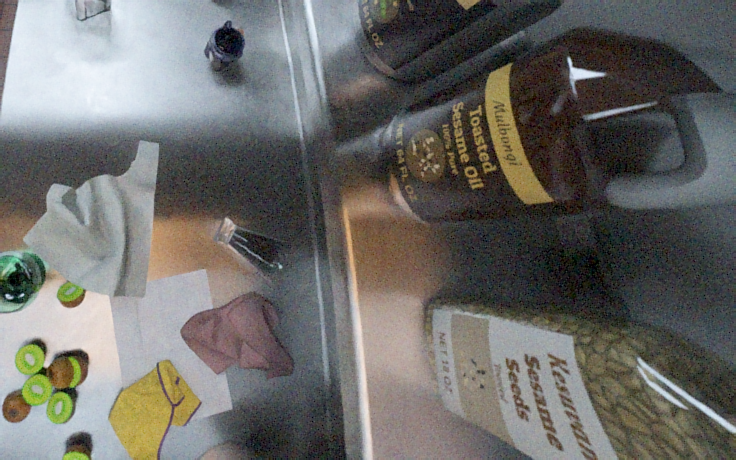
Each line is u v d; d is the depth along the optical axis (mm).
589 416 167
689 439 144
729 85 248
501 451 257
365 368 270
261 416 680
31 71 886
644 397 152
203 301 755
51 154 821
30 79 878
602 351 166
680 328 266
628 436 156
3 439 593
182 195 836
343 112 358
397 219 325
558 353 182
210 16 1031
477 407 224
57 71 897
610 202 188
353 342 281
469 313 251
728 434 148
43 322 690
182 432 648
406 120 324
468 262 319
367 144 349
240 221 834
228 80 966
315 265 820
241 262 799
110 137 859
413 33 320
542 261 331
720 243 250
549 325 195
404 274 305
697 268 259
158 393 654
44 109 857
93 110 876
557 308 213
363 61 386
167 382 658
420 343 283
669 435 147
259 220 842
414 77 371
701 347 164
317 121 368
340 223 319
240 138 911
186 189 842
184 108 916
